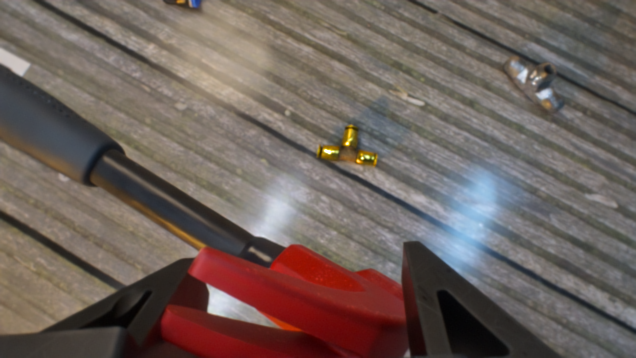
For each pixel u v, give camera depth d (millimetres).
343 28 492
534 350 103
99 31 484
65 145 180
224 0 496
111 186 181
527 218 453
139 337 94
